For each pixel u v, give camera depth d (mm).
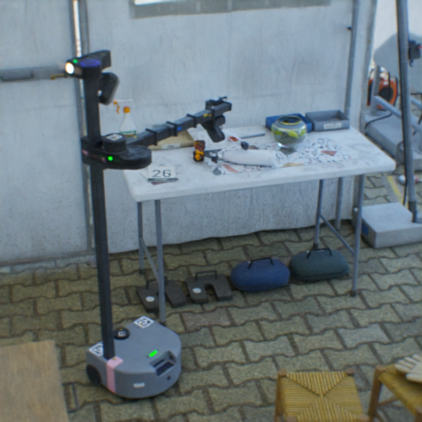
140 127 4041
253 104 4154
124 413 3219
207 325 3763
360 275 4163
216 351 3582
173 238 4367
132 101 3718
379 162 3636
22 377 2674
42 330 3720
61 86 3821
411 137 4444
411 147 4472
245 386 3370
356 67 4247
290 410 2777
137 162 2795
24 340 3649
